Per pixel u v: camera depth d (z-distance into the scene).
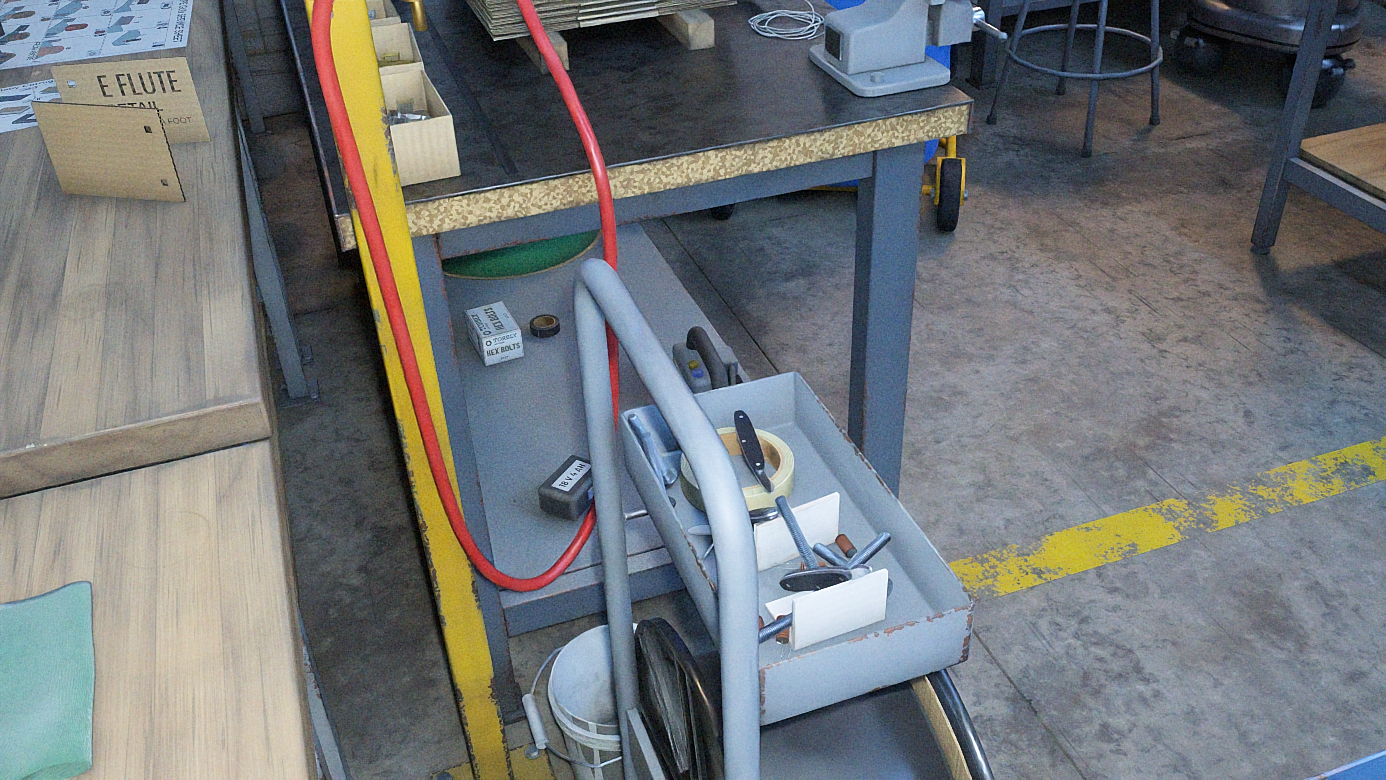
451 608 1.442
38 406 0.995
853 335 1.709
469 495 1.576
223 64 1.664
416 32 1.747
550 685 1.654
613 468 1.094
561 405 2.108
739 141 1.387
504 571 1.769
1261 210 2.857
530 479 1.943
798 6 1.782
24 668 0.776
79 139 1.289
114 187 1.315
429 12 1.822
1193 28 3.765
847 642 0.831
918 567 0.936
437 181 1.327
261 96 3.808
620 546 1.147
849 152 1.448
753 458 1.040
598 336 1.012
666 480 1.061
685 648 1.098
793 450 1.101
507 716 1.814
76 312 1.119
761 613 0.934
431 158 1.314
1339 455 2.267
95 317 1.111
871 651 0.844
